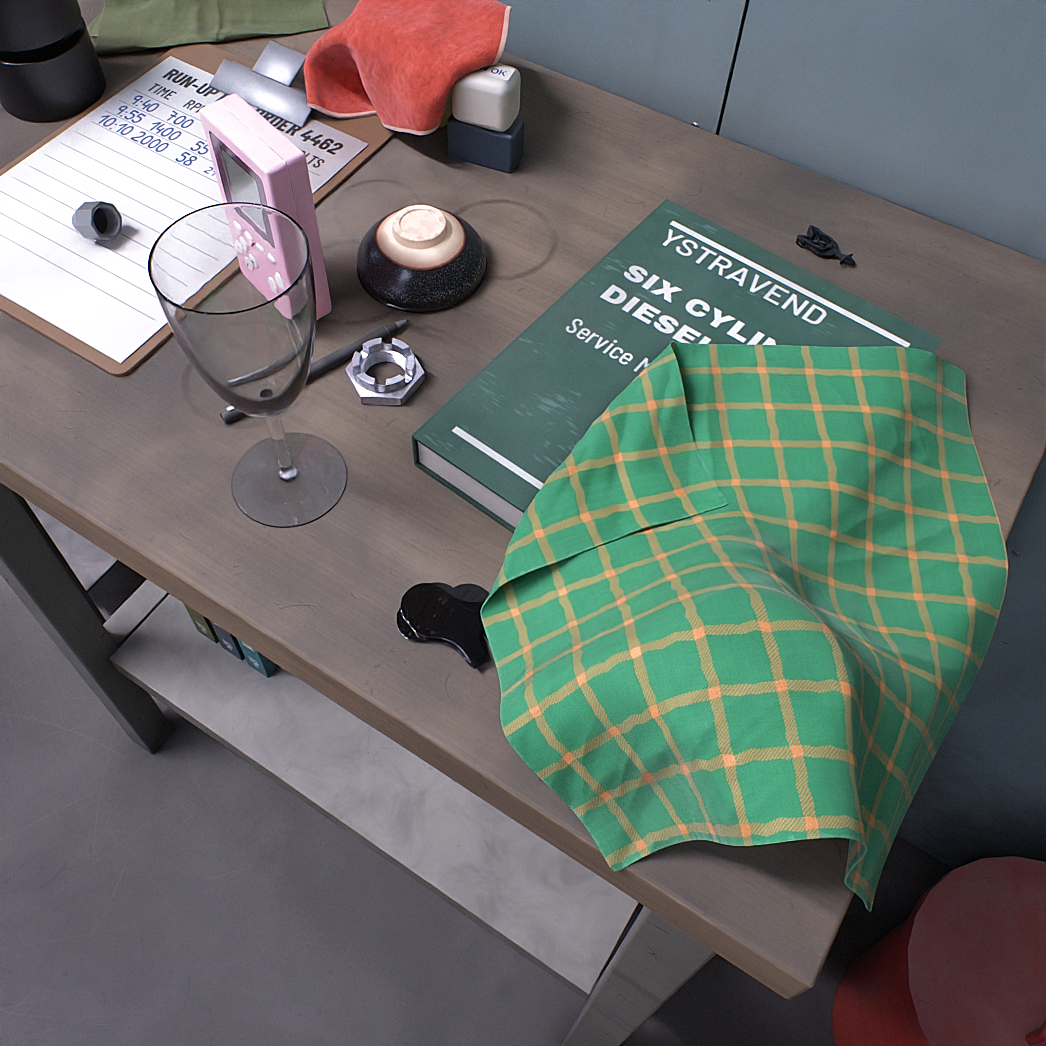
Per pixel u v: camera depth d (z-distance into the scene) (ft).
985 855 4.577
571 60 2.782
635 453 1.933
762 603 1.527
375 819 3.969
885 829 1.678
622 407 1.959
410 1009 4.492
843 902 1.604
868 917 4.716
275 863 4.836
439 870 3.864
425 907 4.730
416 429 2.120
